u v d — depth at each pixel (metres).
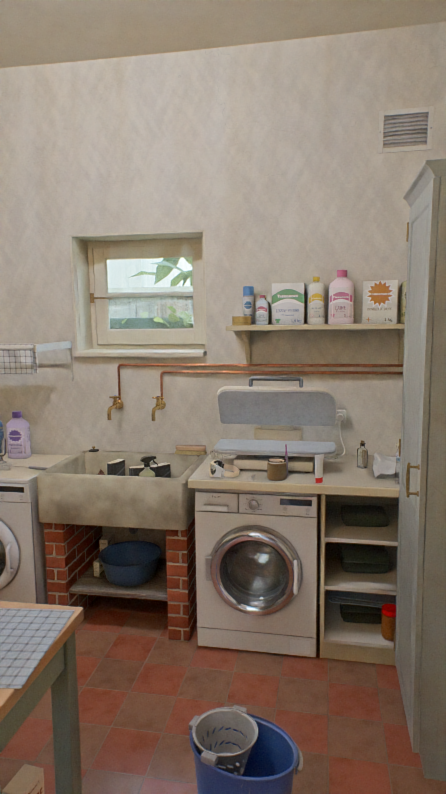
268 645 2.841
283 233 3.076
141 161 3.162
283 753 1.970
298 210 3.044
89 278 3.547
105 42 2.938
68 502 2.931
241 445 2.916
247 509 2.751
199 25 2.778
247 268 3.139
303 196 3.029
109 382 3.389
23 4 2.592
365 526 2.822
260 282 3.137
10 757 2.237
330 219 3.021
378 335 3.061
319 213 3.027
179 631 2.975
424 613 2.022
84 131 3.197
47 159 3.260
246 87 3.004
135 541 3.387
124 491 2.863
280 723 2.386
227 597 2.792
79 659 2.844
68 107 3.194
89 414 3.443
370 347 3.078
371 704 2.496
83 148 3.212
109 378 3.385
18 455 3.384
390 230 2.974
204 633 2.897
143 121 3.129
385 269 3.006
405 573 2.315
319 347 3.129
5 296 3.432
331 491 2.604
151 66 3.079
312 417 2.955
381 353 3.072
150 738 2.314
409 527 2.204
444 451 1.927
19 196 3.324
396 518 2.945
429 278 1.858
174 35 2.871
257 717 2.045
